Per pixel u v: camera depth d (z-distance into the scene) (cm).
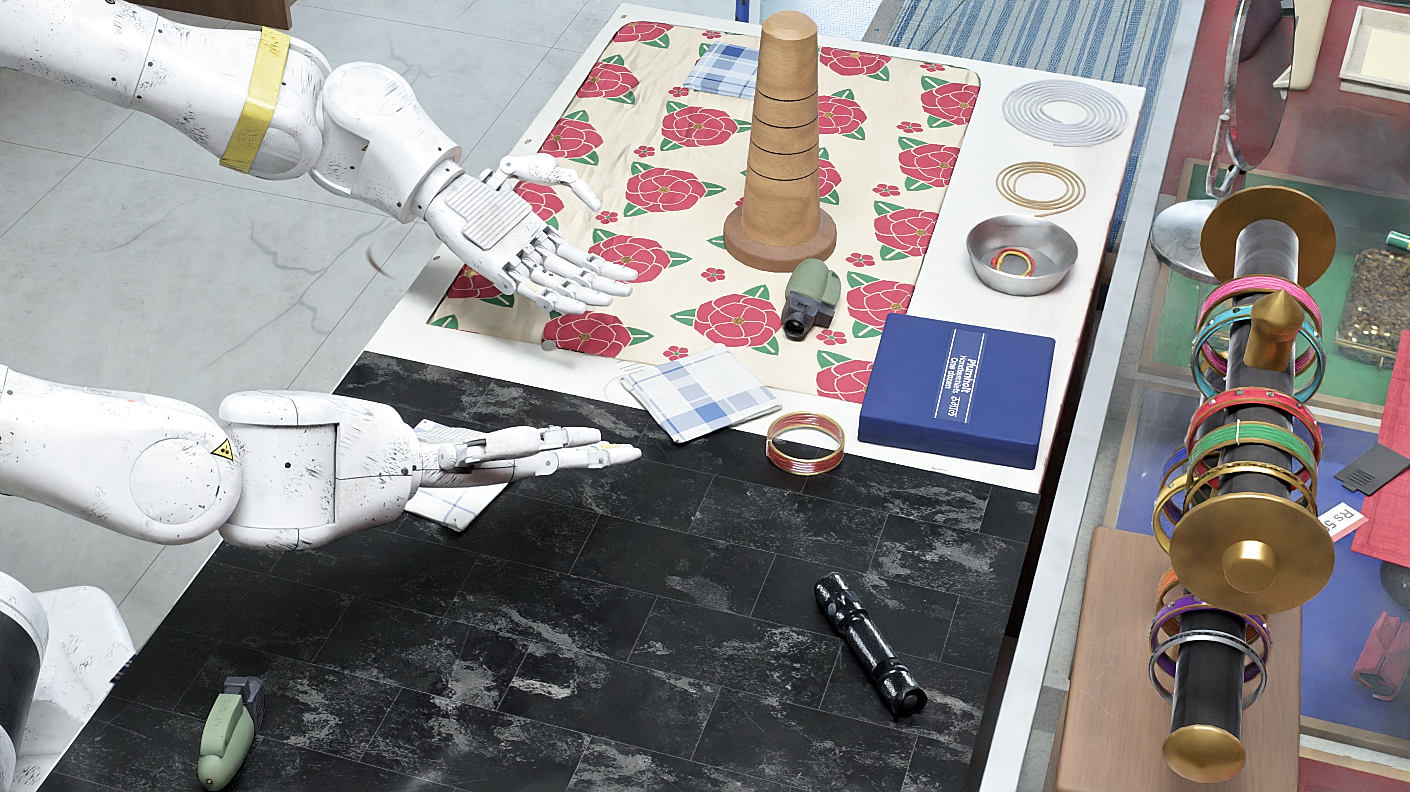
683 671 133.5
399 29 359.8
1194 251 146.5
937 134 189.8
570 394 157.1
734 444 152.4
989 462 151.4
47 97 338.8
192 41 151.9
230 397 122.5
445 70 348.1
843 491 148.3
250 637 135.5
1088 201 181.0
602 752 127.8
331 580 140.0
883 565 142.0
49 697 180.3
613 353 161.6
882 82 197.6
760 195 168.9
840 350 162.5
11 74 344.9
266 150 154.1
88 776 125.6
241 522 121.7
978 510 146.8
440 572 140.8
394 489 125.9
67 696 182.5
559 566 141.4
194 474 117.9
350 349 283.8
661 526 144.9
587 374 159.7
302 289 295.3
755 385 157.2
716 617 137.6
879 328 165.0
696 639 135.9
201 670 133.0
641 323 165.0
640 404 156.7
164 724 129.2
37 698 180.1
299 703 130.8
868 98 195.0
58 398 116.9
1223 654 96.9
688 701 131.4
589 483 148.6
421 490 146.7
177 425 117.3
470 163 323.9
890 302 167.9
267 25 359.5
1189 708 94.4
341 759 127.0
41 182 317.6
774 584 140.3
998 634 136.7
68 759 126.7
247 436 121.0
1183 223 149.3
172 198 314.4
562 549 142.8
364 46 354.6
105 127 331.3
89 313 289.8
